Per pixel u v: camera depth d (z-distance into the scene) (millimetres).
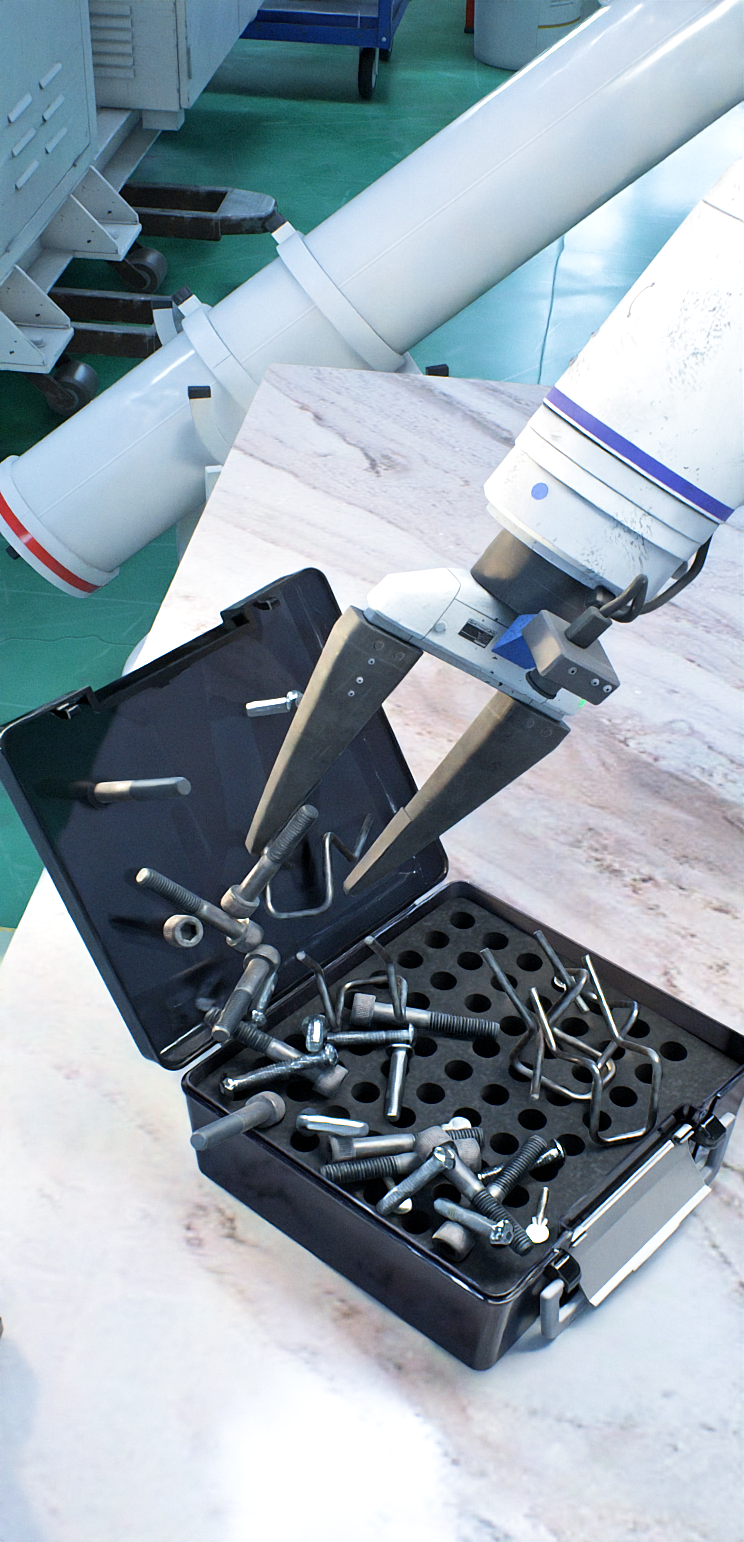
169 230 3404
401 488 1410
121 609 2672
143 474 2121
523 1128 840
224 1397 782
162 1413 775
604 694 800
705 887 1051
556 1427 774
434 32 4978
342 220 2059
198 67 3496
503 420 1505
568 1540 734
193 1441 765
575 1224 800
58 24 2974
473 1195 783
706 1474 759
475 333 3455
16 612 2659
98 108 3556
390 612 822
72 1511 739
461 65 4753
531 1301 785
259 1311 816
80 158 3161
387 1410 779
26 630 2623
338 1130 806
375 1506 744
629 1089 863
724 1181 881
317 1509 742
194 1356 797
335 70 4694
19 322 2947
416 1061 867
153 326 2993
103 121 3427
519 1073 877
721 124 4435
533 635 802
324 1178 795
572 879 1053
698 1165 889
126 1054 937
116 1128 898
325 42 4396
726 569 1328
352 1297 823
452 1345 794
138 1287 825
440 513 1382
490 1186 796
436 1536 734
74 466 2128
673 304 776
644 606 834
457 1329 782
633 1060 876
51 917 1017
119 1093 916
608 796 1115
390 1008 876
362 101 4506
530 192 2006
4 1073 925
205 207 3505
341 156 4195
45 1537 730
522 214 2019
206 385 2086
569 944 921
